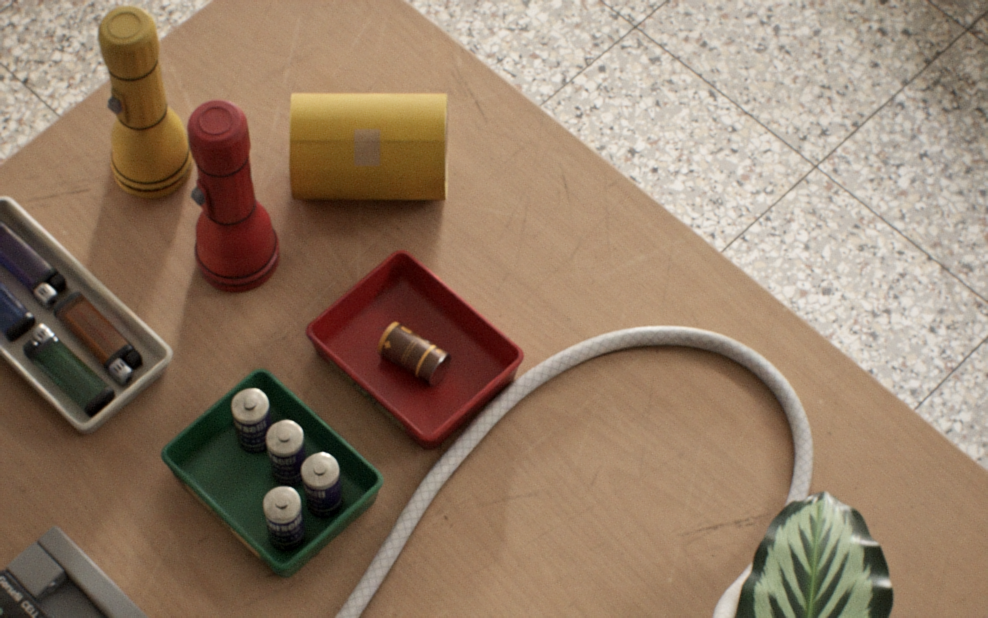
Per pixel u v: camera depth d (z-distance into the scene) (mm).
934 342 2783
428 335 1766
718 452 1719
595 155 1844
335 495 1672
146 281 1796
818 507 1629
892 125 2933
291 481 1701
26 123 2955
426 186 1779
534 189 1830
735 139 2925
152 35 1698
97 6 3042
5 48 3013
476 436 1715
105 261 1805
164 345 1743
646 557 1680
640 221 1814
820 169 2903
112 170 1837
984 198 2880
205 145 1649
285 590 1672
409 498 1705
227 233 1741
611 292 1785
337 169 1770
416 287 1782
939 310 2804
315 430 1713
